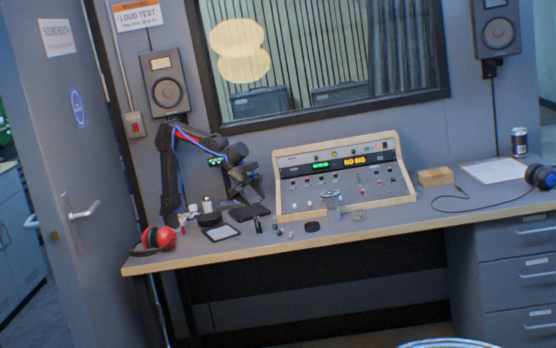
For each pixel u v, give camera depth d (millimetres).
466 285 2394
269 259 2761
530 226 2090
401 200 2278
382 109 2614
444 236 2697
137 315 2483
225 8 5485
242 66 5587
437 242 2705
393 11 2699
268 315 2908
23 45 1748
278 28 5477
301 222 2286
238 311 2908
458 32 2513
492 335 2210
